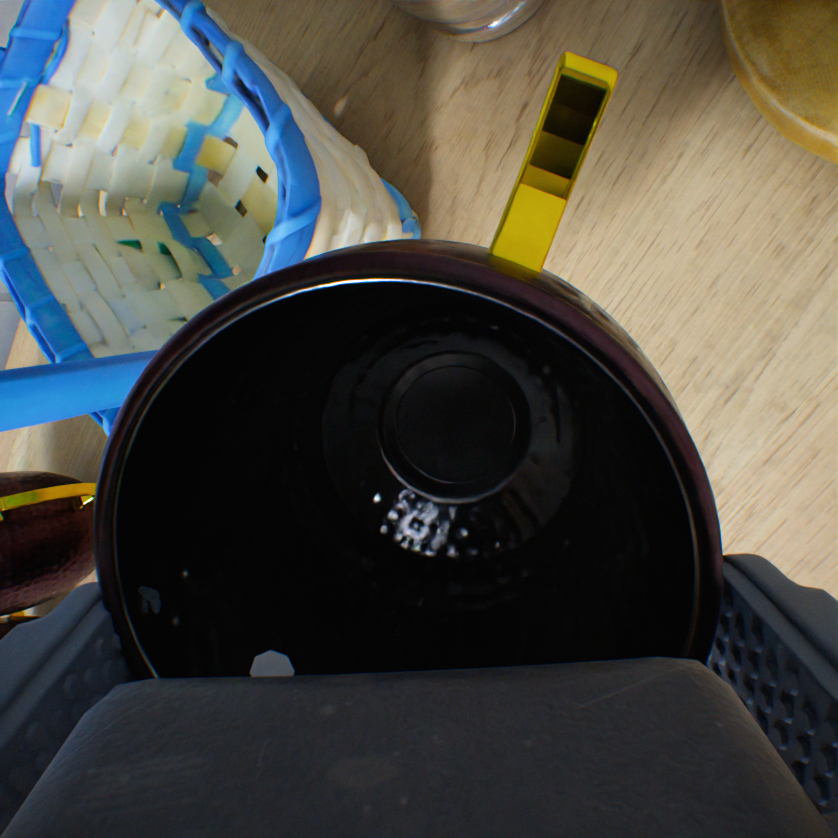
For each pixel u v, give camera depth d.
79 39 0.257
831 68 0.184
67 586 0.398
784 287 0.219
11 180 0.423
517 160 0.266
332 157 0.212
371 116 0.302
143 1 0.254
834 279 0.211
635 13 0.237
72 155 0.296
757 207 0.222
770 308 0.222
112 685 0.084
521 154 0.265
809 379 0.217
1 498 0.337
